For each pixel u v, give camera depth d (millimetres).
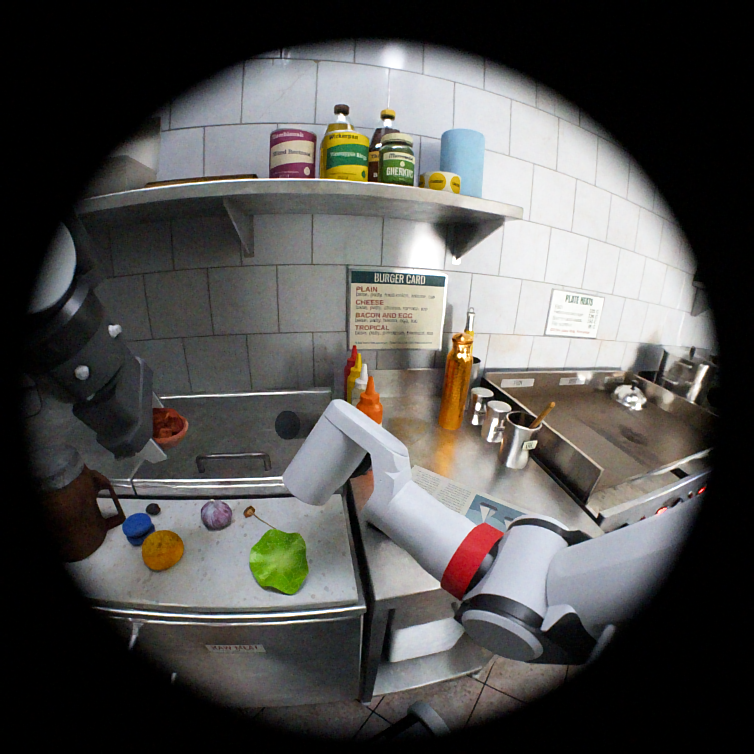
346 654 464
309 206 657
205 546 448
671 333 1226
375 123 695
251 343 891
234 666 434
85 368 189
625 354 1205
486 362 1071
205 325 841
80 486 361
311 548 470
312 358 948
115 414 232
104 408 221
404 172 567
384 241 842
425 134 727
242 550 452
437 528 281
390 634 744
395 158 553
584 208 889
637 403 1014
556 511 548
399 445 330
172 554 398
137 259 719
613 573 160
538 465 696
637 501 546
